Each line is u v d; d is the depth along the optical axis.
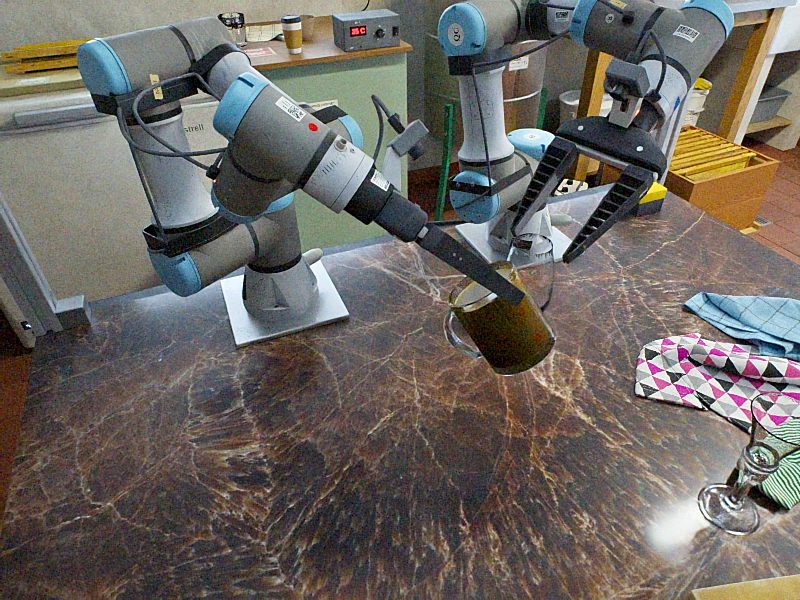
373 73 1.878
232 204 0.558
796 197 2.791
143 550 0.589
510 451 0.684
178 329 0.876
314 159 0.483
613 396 0.753
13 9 1.858
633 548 0.584
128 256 1.853
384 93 1.935
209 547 0.590
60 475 0.664
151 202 0.642
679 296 0.929
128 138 0.538
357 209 0.511
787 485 0.630
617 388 0.765
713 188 2.073
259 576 0.565
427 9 2.087
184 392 0.769
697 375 0.761
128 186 1.724
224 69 0.644
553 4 0.740
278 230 0.800
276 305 0.873
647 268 0.995
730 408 0.728
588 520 0.610
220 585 0.558
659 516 0.612
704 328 0.863
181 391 0.770
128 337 0.862
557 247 1.038
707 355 0.772
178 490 0.646
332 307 0.902
